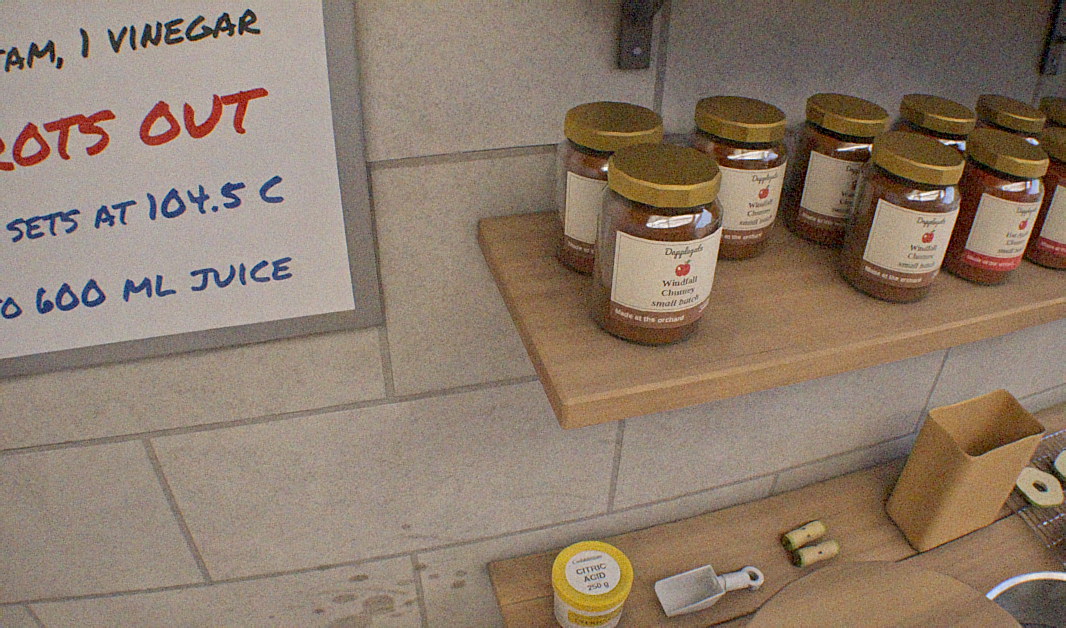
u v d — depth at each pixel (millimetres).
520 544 819
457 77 509
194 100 446
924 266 463
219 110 455
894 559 813
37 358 509
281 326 559
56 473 591
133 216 475
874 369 831
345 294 560
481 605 869
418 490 725
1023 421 790
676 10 524
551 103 539
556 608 741
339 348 606
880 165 453
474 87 516
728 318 466
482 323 633
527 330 457
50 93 412
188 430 608
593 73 535
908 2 570
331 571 760
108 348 524
